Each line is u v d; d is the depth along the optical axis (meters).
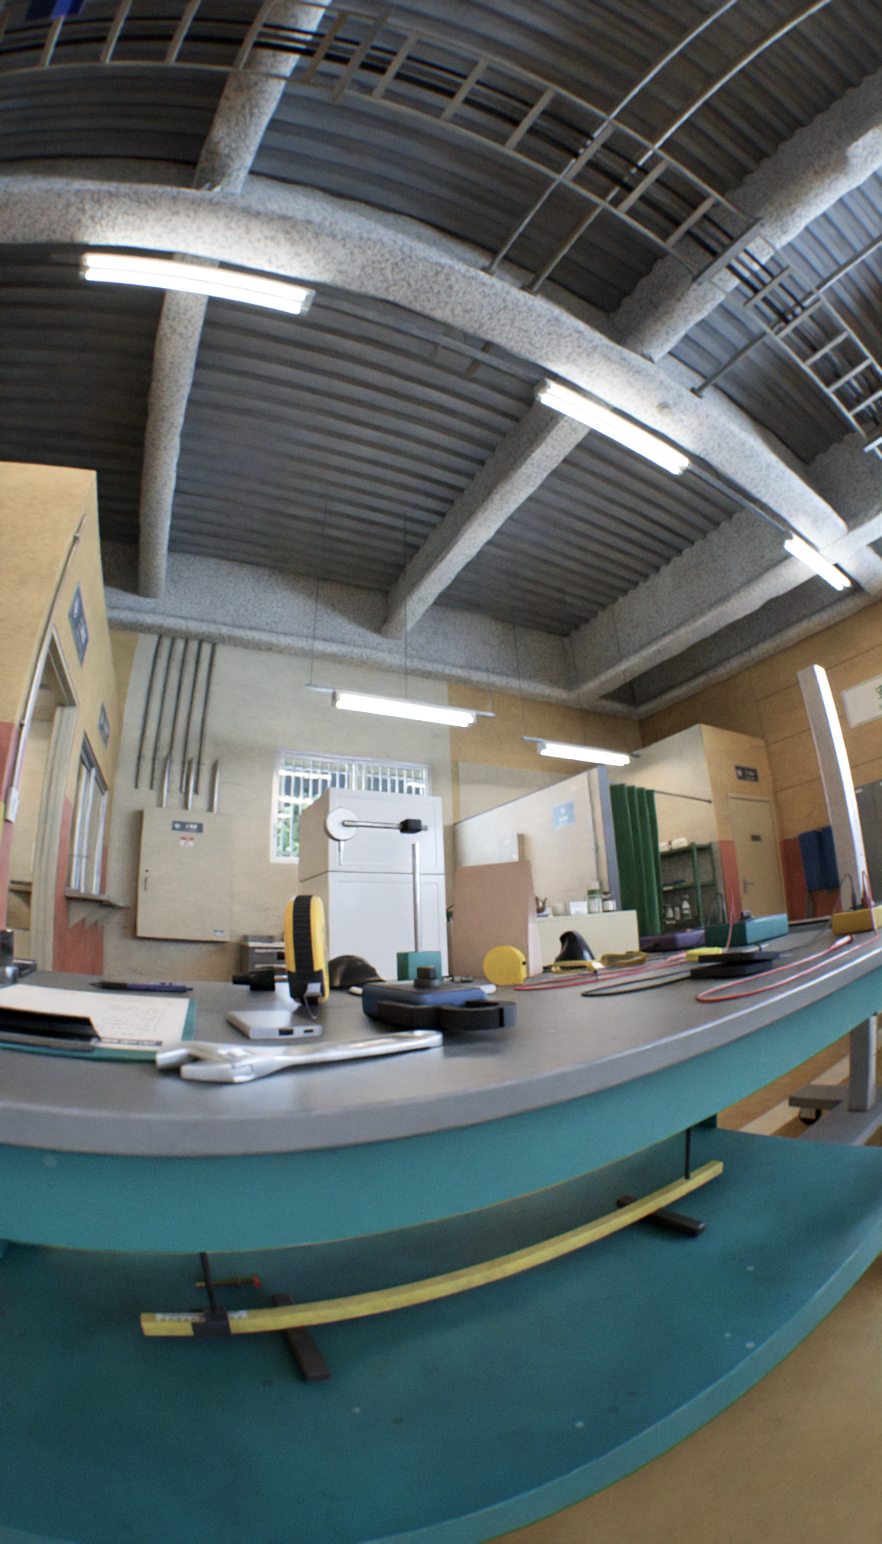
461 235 2.523
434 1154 0.264
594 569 6.234
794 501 3.603
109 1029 0.337
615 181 1.439
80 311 2.560
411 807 2.551
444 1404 0.309
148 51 0.818
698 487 4.856
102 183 1.257
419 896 0.893
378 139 1.791
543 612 7.237
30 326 2.528
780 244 1.833
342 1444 0.233
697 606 5.643
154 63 0.649
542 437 3.664
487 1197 0.267
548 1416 0.274
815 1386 0.276
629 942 2.901
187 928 4.511
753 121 1.332
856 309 2.487
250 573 5.887
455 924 0.963
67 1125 0.168
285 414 3.989
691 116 1.422
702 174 1.852
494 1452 0.224
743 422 3.613
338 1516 0.123
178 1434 0.197
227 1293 0.505
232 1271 0.568
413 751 6.315
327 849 2.324
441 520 5.393
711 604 5.342
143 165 1.604
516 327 2.422
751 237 1.532
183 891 4.596
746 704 6.483
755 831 5.567
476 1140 0.277
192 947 4.625
